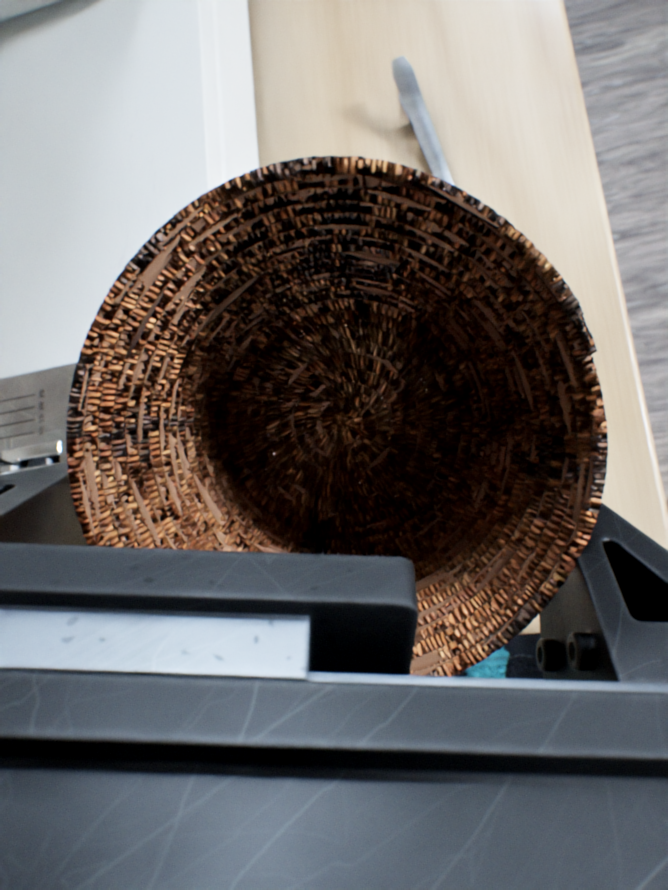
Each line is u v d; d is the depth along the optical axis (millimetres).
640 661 107
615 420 326
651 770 70
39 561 85
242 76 394
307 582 84
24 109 363
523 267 120
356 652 88
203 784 70
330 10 418
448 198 117
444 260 130
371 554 162
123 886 63
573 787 71
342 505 164
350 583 84
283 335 160
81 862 64
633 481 318
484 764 70
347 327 160
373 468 163
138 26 354
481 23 389
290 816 68
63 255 336
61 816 67
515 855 66
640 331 1121
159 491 140
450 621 134
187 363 144
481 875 64
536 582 127
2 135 363
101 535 127
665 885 64
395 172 116
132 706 72
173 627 82
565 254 348
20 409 323
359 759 70
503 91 376
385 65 400
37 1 362
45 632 81
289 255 137
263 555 87
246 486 165
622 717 72
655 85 1200
